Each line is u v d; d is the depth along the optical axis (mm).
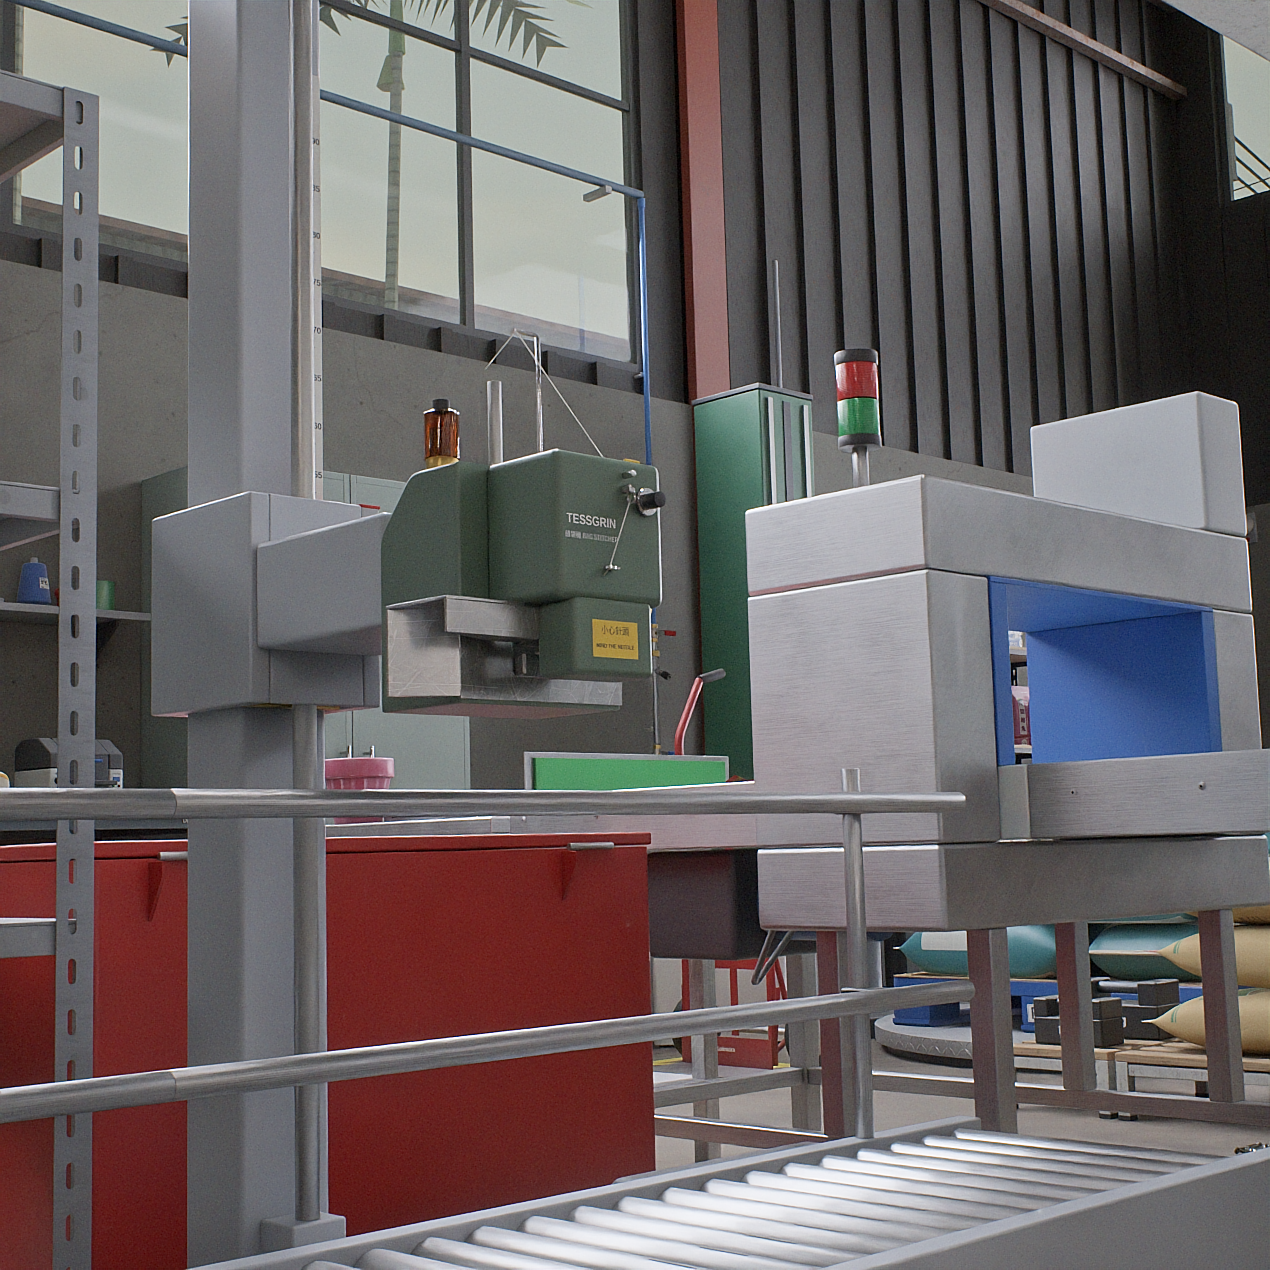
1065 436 3108
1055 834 2384
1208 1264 1779
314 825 1768
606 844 2556
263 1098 1751
